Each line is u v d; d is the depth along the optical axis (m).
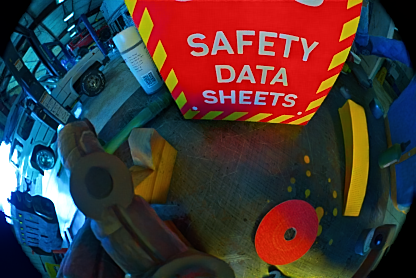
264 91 0.159
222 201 0.173
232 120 0.240
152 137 0.154
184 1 0.072
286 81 0.133
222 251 0.131
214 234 0.149
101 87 2.399
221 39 0.107
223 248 0.134
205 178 0.196
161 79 0.329
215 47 0.117
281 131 0.208
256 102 0.182
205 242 0.143
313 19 0.054
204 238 0.147
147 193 0.140
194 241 0.146
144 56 0.244
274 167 0.181
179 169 0.212
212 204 0.174
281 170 0.176
